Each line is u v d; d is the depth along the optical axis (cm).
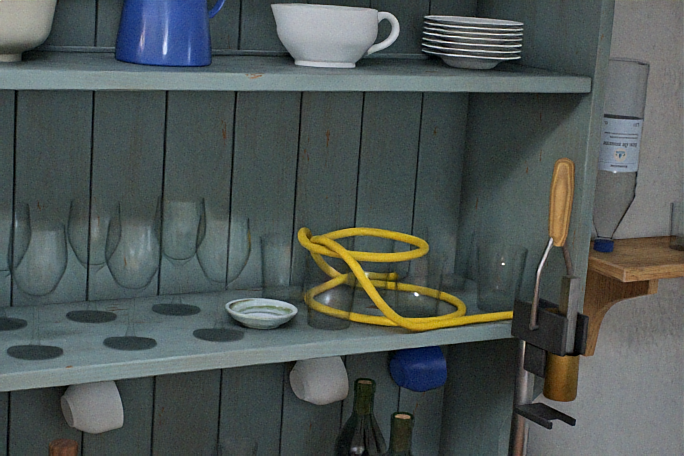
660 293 257.6
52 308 189.9
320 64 184.2
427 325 190.6
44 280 191.4
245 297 202.6
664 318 259.4
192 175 199.6
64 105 187.8
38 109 186.1
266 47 201.5
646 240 248.7
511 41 195.5
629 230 250.8
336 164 211.6
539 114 207.1
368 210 216.2
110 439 201.5
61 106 187.6
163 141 196.3
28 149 186.5
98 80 159.6
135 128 193.7
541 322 188.9
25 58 168.1
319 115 208.3
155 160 196.2
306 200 210.2
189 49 170.9
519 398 195.3
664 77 247.4
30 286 190.6
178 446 207.5
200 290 204.1
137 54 170.3
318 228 212.3
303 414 217.8
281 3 201.3
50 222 190.2
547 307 193.1
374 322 192.2
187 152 198.5
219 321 189.1
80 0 186.0
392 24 189.6
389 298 207.6
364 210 215.9
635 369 258.6
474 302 208.7
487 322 197.9
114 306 193.0
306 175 209.3
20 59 164.6
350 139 212.0
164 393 204.5
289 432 217.1
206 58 173.5
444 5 215.7
